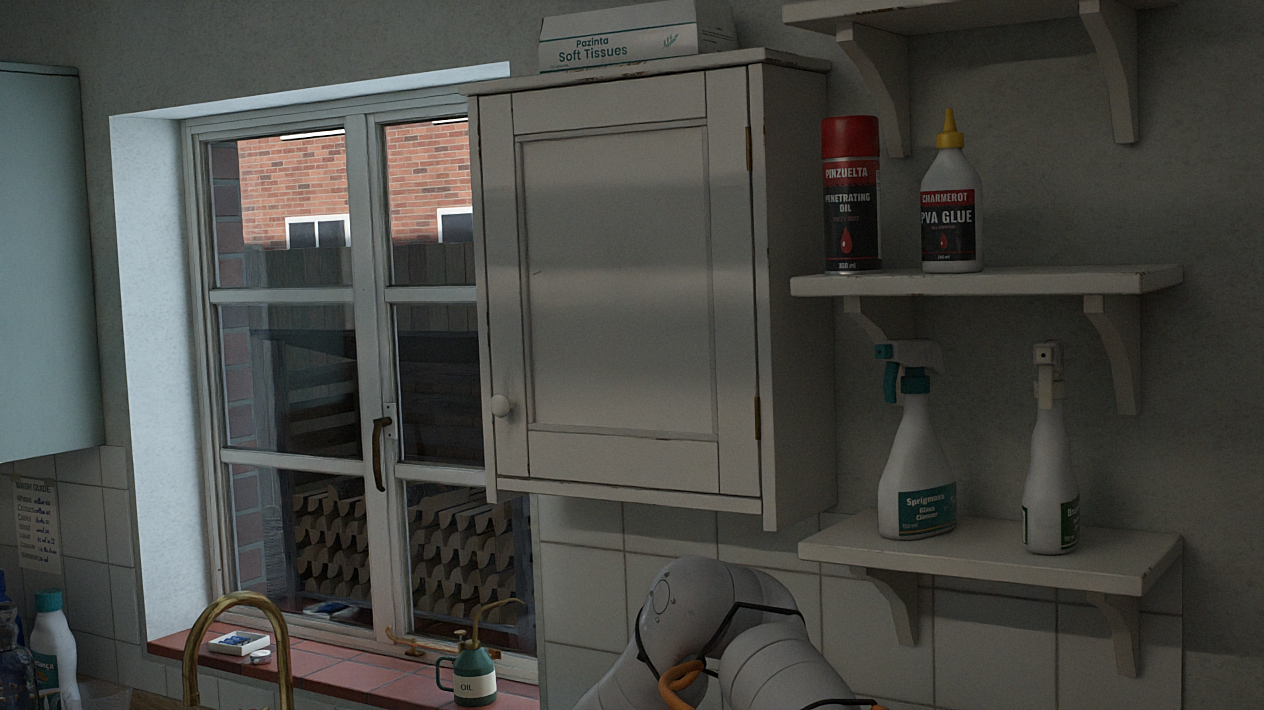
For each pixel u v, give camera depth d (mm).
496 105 1723
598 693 1012
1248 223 1398
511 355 1749
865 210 1467
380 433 2319
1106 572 1322
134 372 2499
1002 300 1554
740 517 1769
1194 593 1465
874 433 1660
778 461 1555
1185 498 1461
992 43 1531
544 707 1998
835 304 1673
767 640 875
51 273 2437
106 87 2439
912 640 1632
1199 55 1409
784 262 1560
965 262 1397
